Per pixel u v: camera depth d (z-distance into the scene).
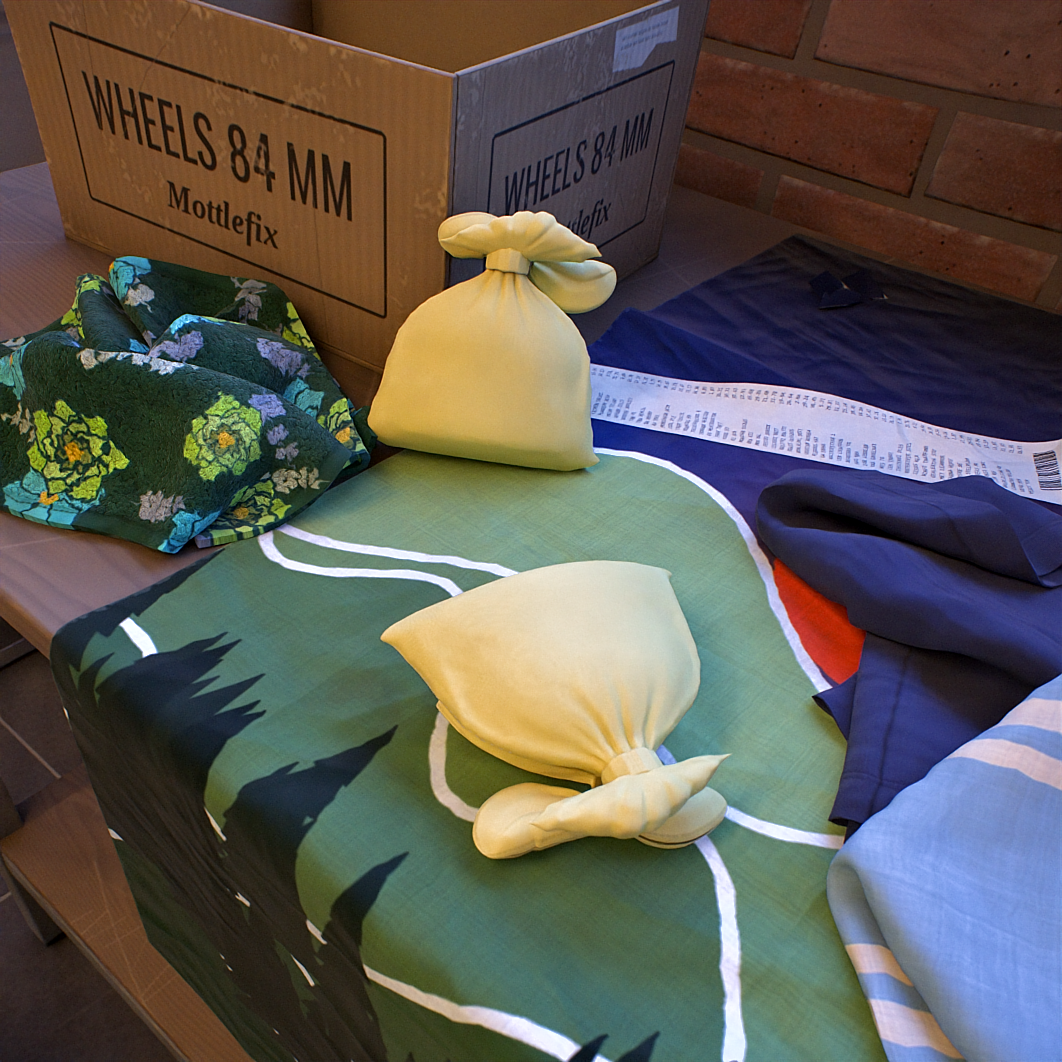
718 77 0.742
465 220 0.433
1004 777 0.306
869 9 0.659
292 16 0.681
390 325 0.496
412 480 0.452
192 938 0.449
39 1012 1.072
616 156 0.537
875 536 0.430
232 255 0.538
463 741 0.342
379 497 0.442
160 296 0.485
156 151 0.527
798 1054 0.269
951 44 0.640
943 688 0.356
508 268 0.421
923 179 0.688
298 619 0.382
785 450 0.485
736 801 0.329
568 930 0.291
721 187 0.786
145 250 0.581
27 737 1.341
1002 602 0.382
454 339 0.424
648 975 0.283
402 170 0.439
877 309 0.600
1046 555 0.398
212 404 0.394
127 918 0.917
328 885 0.300
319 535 0.420
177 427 0.399
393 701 0.354
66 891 0.934
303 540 0.417
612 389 0.519
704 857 0.313
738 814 0.326
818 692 0.368
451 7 0.630
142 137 0.527
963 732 0.337
